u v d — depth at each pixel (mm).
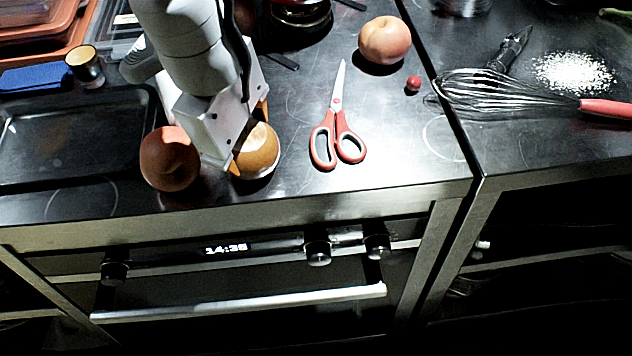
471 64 699
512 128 606
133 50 424
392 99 660
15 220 562
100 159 621
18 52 794
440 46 733
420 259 733
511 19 768
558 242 820
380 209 612
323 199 565
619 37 716
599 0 766
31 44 791
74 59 688
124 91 686
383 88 677
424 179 562
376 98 664
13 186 600
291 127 637
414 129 618
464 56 712
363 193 562
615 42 709
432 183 559
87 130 661
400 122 628
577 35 727
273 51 750
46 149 641
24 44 787
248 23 817
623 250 828
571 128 597
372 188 559
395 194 570
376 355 1177
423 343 1187
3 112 677
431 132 612
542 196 889
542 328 1184
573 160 562
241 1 868
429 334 1201
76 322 1082
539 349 1151
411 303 894
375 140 610
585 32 731
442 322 1061
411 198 581
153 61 413
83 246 623
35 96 723
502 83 631
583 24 746
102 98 689
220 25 363
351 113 647
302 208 577
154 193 577
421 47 742
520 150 580
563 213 859
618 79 652
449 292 1085
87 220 558
